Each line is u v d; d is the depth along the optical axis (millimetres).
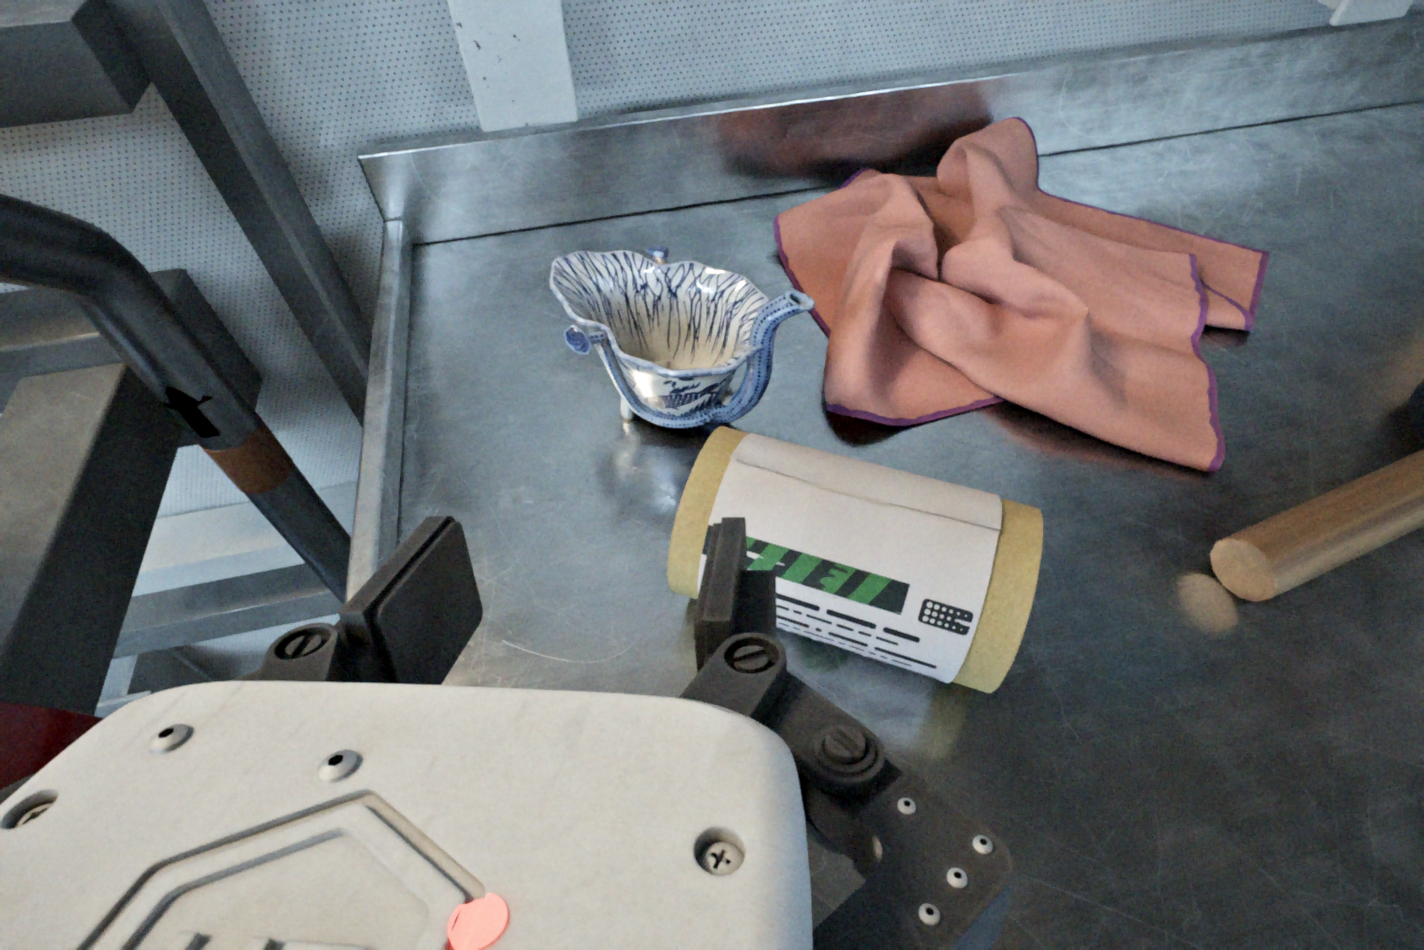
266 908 71
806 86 456
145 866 75
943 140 471
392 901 71
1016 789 240
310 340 487
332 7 369
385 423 324
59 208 413
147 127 392
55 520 355
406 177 412
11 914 72
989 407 350
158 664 744
